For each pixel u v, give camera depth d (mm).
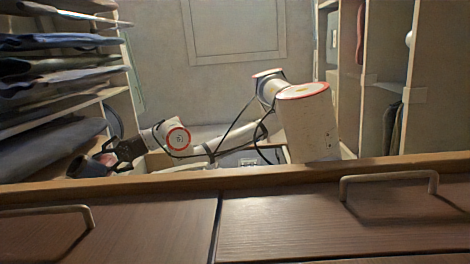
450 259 258
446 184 382
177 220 349
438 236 289
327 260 268
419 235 292
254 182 419
